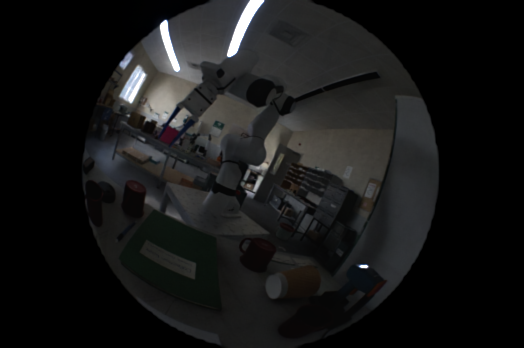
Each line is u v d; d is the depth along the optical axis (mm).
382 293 274
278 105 833
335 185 3312
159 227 371
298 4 806
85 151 273
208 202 808
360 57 1412
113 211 283
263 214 4467
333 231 2852
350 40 1175
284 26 1524
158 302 141
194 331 106
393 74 1153
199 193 968
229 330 158
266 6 1067
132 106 4721
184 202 727
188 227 467
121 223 276
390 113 2141
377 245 494
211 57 3298
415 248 255
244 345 106
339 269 611
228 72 393
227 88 422
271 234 3244
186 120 6003
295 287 306
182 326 104
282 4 923
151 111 5549
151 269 210
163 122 5828
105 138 2706
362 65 1562
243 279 365
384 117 2428
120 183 1782
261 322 212
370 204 2659
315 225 3893
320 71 2397
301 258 640
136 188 359
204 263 339
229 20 1614
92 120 1440
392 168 572
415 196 389
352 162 3587
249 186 6832
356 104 2751
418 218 326
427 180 324
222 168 817
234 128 10097
